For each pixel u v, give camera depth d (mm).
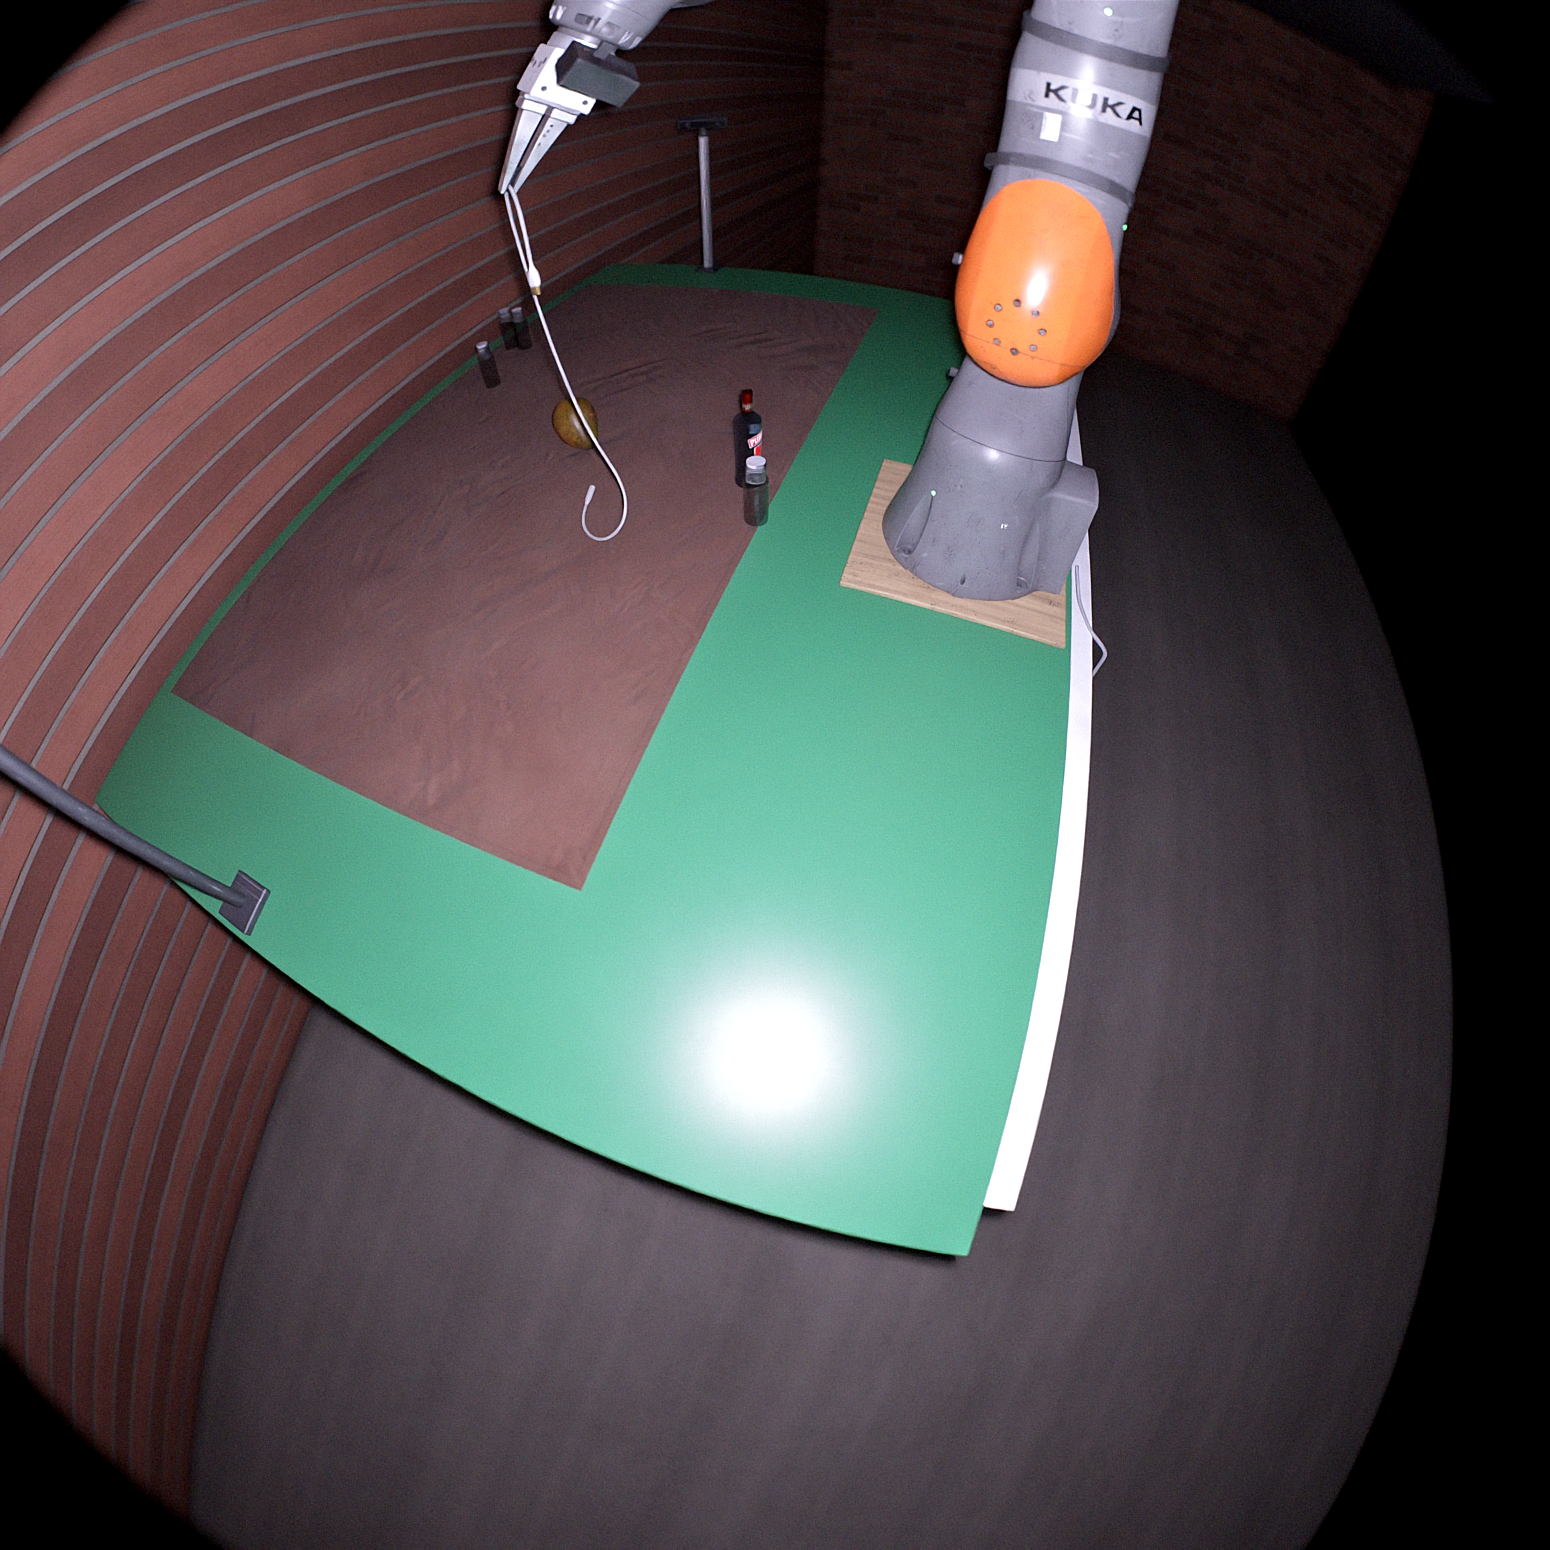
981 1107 467
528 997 513
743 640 717
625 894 566
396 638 721
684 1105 471
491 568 781
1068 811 615
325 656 708
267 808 595
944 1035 502
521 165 416
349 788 611
